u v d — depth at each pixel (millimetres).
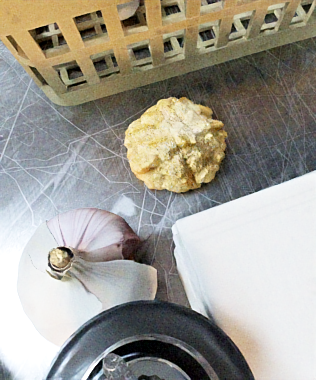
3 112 223
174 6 247
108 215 149
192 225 110
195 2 175
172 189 194
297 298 102
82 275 130
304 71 224
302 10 237
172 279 183
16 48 181
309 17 214
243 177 201
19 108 223
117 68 226
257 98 219
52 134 216
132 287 140
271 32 218
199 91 222
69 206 199
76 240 138
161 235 191
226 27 200
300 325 99
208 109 205
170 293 181
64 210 199
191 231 110
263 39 220
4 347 175
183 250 110
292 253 106
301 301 102
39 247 141
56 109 222
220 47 216
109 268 136
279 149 206
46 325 138
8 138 216
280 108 216
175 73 224
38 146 213
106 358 86
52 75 192
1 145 215
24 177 207
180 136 182
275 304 102
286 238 108
